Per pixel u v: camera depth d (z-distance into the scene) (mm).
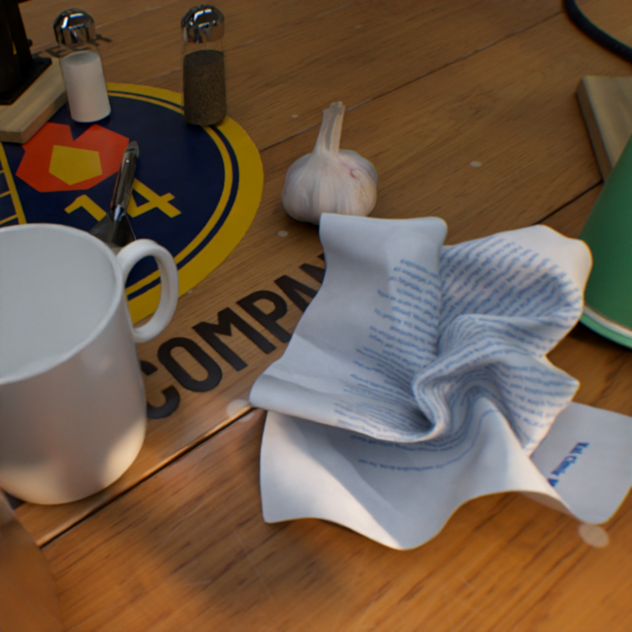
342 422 211
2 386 164
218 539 215
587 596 188
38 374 164
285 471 222
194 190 387
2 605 131
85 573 212
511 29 519
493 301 245
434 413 201
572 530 204
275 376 242
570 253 226
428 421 226
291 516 208
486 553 201
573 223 321
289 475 220
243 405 258
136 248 218
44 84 513
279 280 313
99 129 467
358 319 248
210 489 230
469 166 372
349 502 210
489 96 435
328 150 309
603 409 236
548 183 350
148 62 558
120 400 204
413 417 223
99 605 203
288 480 219
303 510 206
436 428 198
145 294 317
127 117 477
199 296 312
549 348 226
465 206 342
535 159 369
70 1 733
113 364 189
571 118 400
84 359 173
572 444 218
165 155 425
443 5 579
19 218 386
